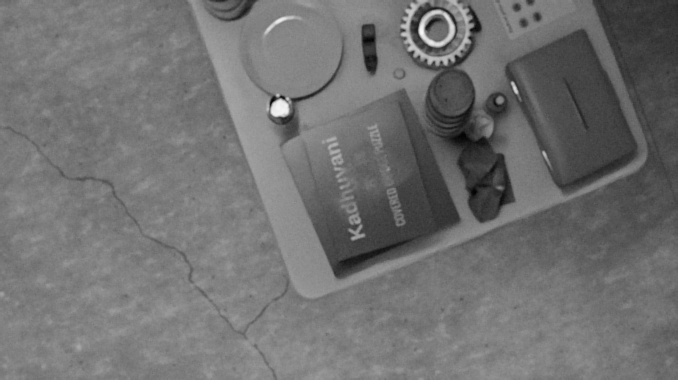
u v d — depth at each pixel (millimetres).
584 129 1788
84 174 2616
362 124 1772
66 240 2610
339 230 1765
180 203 2613
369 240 1764
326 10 1854
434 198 1822
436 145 1876
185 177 2615
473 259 2606
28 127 2621
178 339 2600
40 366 2597
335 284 1866
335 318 2601
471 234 1869
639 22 2629
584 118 1794
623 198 2612
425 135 1876
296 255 1868
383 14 1885
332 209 1766
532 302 2602
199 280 2605
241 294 2604
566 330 2599
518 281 2604
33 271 2607
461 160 1831
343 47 1883
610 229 2609
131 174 2616
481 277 2605
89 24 2631
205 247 2608
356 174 1769
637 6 2631
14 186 2615
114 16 2632
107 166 2617
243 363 2597
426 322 2600
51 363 2597
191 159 2617
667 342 2597
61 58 2628
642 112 2620
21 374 2596
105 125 2621
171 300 2603
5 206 2613
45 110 2622
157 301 2603
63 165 2617
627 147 1793
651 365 2595
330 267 1867
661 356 2596
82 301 2604
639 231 2608
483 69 1881
